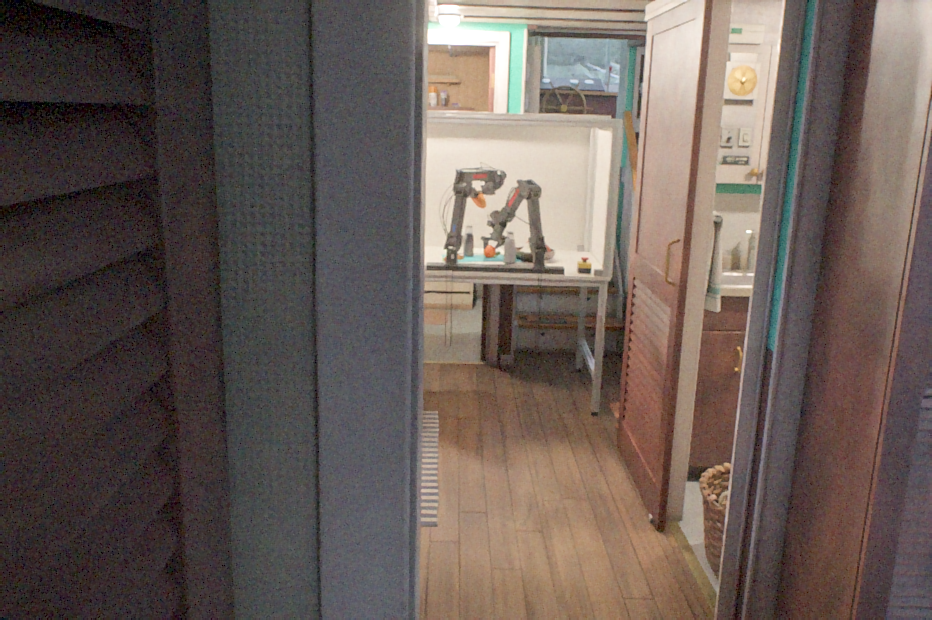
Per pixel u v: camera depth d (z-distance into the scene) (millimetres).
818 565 2003
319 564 443
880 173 1756
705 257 2895
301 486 443
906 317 1661
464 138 4671
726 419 3394
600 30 4680
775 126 2026
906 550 1789
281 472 441
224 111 397
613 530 3054
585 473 3537
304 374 428
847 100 1912
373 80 382
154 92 306
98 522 282
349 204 395
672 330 2901
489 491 3342
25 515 233
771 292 2119
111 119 292
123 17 279
